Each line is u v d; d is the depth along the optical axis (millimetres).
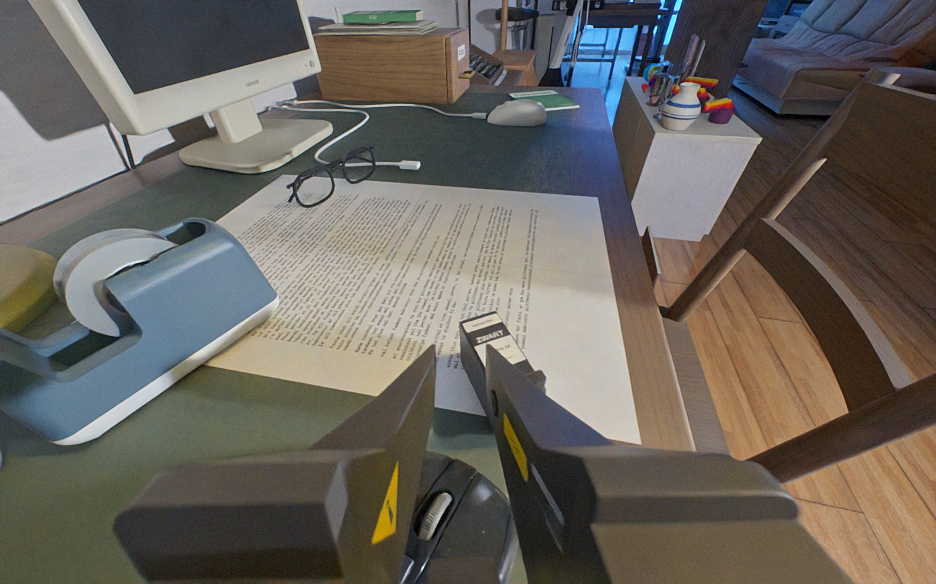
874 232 1650
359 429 75
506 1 1550
